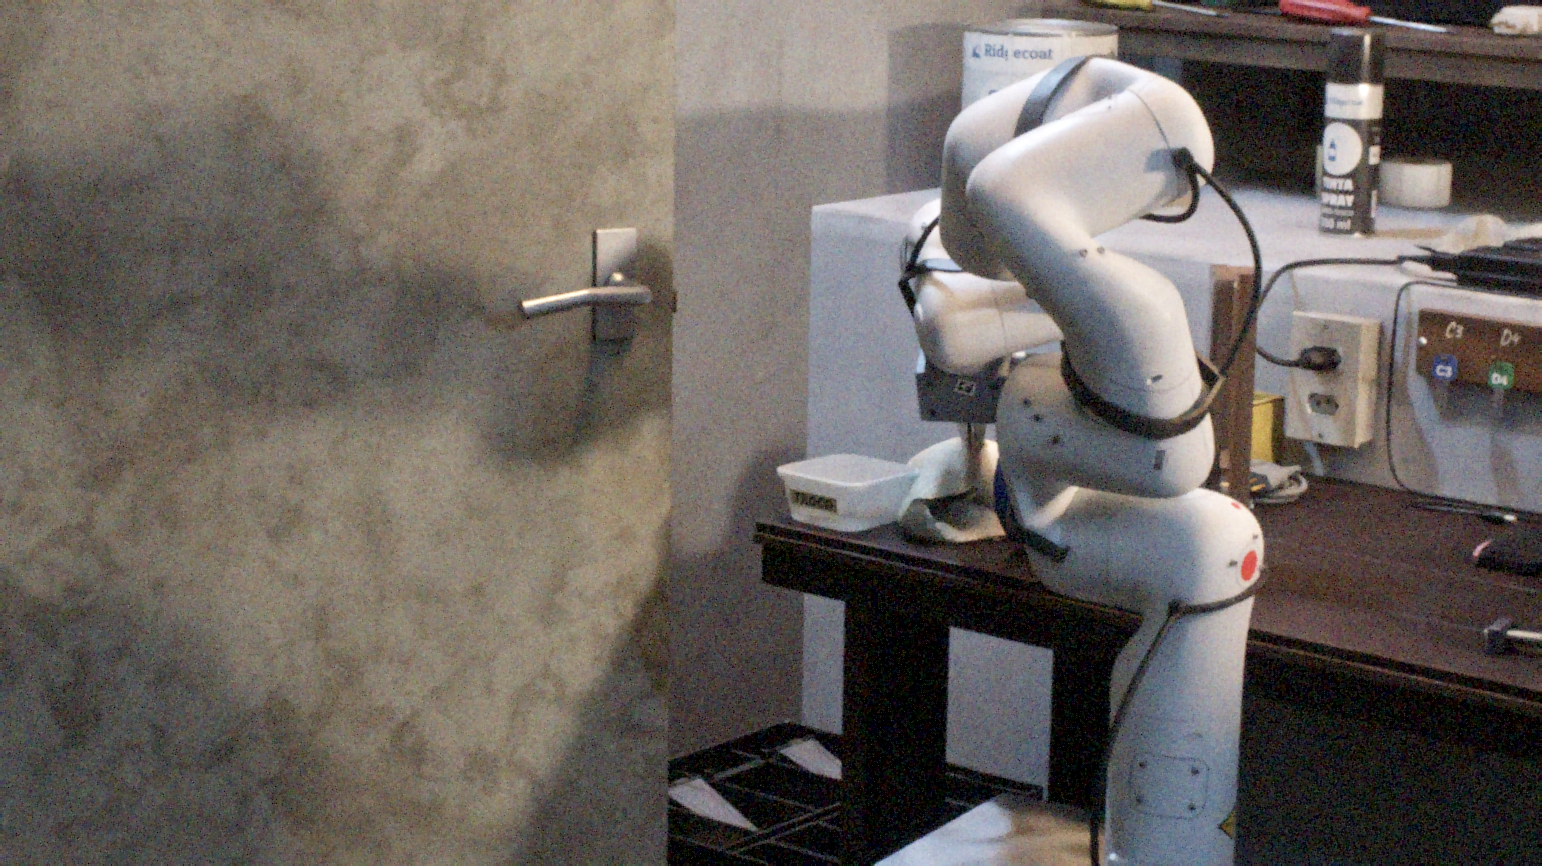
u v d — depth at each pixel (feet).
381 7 8.423
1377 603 8.279
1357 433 9.559
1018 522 7.687
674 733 10.842
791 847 9.940
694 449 10.706
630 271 8.960
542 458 8.933
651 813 9.347
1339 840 9.958
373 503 8.677
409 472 8.719
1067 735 9.951
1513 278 9.389
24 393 8.093
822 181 11.008
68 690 8.303
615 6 8.796
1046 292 7.122
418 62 8.509
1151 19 11.242
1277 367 9.856
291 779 8.697
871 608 9.055
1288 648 7.964
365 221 8.511
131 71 8.088
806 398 11.114
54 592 8.233
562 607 9.057
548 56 8.713
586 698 9.155
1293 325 9.643
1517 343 9.259
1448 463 9.516
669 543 9.209
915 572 8.702
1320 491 9.552
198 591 8.449
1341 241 10.384
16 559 8.162
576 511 9.024
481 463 8.833
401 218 8.566
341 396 8.568
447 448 8.768
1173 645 7.530
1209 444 7.410
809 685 11.310
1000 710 10.764
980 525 8.967
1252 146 12.194
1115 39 10.878
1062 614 8.425
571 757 9.164
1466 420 9.455
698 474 10.740
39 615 8.223
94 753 8.374
